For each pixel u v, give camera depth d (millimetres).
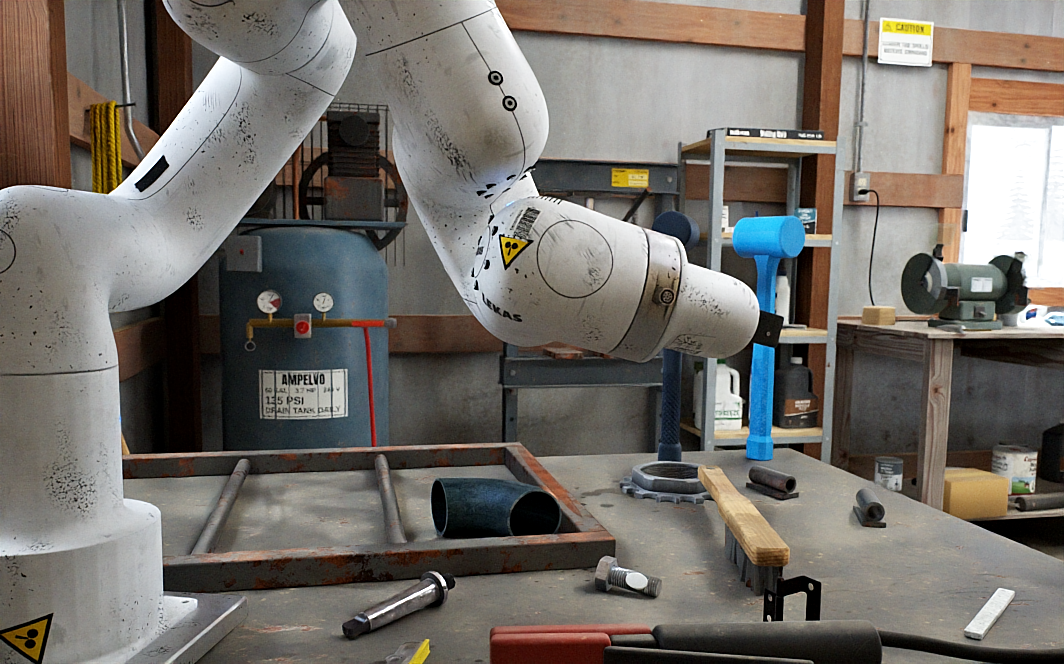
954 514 3155
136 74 2780
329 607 665
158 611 561
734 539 777
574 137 3423
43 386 504
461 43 459
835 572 759
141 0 2861
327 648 595
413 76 464
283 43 506
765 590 614
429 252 3344
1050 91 3835
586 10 3341
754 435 1200
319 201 2865
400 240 3315
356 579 715
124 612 528
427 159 484
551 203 478
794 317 3658
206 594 633
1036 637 630
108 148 2115
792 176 3579
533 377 2968
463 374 3424
